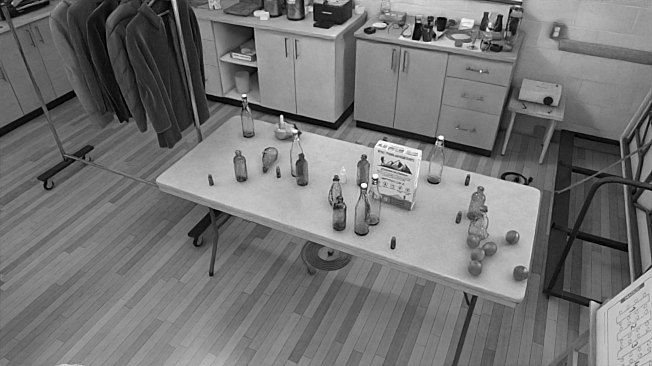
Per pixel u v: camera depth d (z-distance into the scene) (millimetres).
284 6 4141
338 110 4095
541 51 3668
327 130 4191
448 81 3545
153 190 3521
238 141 2687
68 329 2539
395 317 2589
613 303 1808
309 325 2553
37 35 4172
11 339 2488
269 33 3851
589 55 3531
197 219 3255
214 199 2269
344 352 2419
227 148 2629
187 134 4161
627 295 1743
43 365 2365
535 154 3857
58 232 3160
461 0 3717
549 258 2695
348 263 2915
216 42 4176
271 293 2732
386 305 2655
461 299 2682
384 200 2227
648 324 1538
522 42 3693
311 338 2488
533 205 2210
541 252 2969
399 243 2018
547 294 2664
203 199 2297
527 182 3555
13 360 2387
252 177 2409
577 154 3851
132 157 3879
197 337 2498
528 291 2721
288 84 4060
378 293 2724
